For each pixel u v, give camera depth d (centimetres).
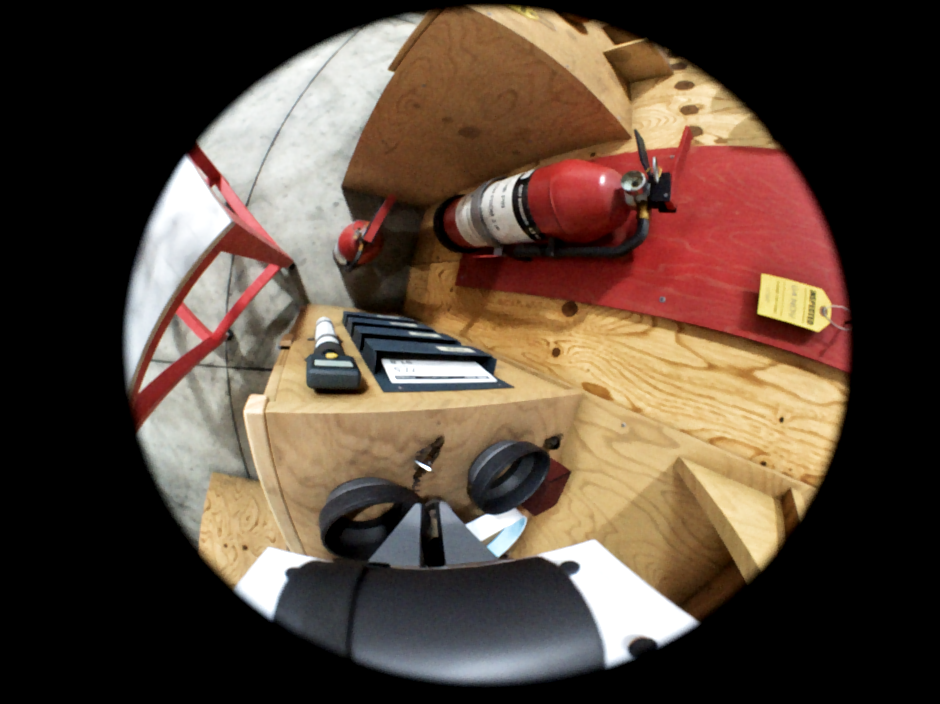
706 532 18.9
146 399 16.3
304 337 38.1
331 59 44.0
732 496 15.5
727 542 10.7
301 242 76.8
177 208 9.4
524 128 37.4
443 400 25.1
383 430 20.3
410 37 14.4
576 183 25.8
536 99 27.8
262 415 13.9
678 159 18.8
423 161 57.1
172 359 50.9
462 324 68.7
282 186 64.0
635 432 30.8
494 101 30.1
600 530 31.5
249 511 61.3
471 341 64.9
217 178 36.3
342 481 18.9
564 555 5.7
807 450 11.8
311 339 37.5
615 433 33.1
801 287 13.1
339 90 56.7
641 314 32.7
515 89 26.1
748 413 19.7
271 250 35.9
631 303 32.8
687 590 16.6
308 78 44.8
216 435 67.6
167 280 11.1
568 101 26.5
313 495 17.4
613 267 35.1
